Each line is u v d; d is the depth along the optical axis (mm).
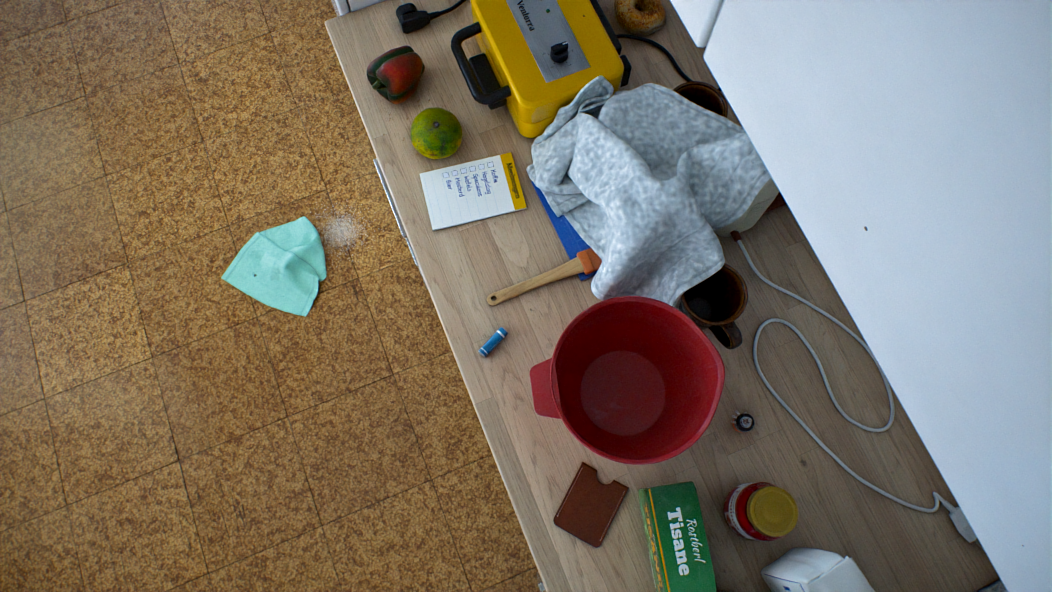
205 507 1825
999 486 415
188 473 1851
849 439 990
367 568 1779
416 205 1100
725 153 937
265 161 2125
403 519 1815
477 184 1104
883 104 387
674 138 1022
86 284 2009
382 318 1976
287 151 2135
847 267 482
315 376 1927
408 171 1118
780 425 996
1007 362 371
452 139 1080
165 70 2223
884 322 464
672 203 905
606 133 998
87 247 2043
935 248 391
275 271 2003
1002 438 397
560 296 1054
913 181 388
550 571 939
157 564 1783
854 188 441
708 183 946
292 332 1965
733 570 939
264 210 2077
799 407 1004
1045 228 317
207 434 1881
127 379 1926
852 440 990
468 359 1026
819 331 1037
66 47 2250
